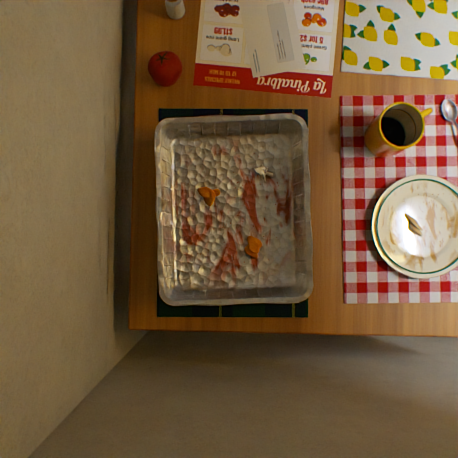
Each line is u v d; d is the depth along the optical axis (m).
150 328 0.941
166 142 0.923
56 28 0.616
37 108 0.560
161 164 0.889
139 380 0.886
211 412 0.720
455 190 0.930
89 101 0.769
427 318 0.942
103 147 0.863
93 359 0.827
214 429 0.652
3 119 0.475
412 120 0.891
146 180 0.951
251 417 0.702
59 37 0.627
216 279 0.939
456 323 0.942
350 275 0.942
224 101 0.957
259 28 0.959
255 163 0.946
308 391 0.840
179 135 0.939
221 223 0.942
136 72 0.959
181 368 0.983
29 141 0.539
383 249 0.924
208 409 0.733
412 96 0.954
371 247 0.944
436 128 0.952
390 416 0.720
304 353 1.155
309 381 0.905
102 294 0.878
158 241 0.879
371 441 0.622
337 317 0.942
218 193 0.936
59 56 0.629
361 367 1.026
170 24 0.962
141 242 0.947
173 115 0.953
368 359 1.105
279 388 0.854
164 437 0.620
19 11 0.506
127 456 0.561
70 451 0.572
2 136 0.474
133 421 0.675
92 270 0.808
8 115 0.486
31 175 0.547
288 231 0.942
